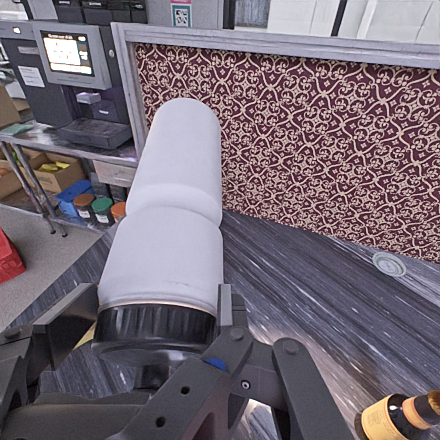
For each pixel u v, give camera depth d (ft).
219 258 0.488
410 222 2.491
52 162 7.632
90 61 3.588
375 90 1.939
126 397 0.220
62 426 0.193
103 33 3.507
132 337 0.341
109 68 3.757
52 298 2.178
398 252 2.748
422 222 2.448
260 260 2.606
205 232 0.478
